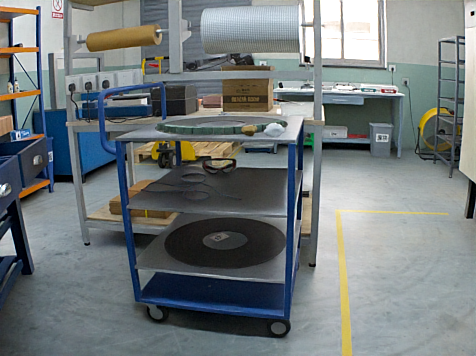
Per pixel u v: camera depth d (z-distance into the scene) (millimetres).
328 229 2582
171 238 1770
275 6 1836
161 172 4114
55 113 3557
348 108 5118
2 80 3138
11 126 1785
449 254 2109
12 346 1350
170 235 1802
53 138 3639
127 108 2138
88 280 1949
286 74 1848
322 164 4322
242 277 1430
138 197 1534
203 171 1906
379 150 4622
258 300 1551
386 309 1649
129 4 5290
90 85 1974
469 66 2318
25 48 2903
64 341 1436
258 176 1801
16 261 1963
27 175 1467
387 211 2859
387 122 5056
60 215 2888
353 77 4988
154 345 1462
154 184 1707
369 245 2314
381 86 4564
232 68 2180
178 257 1586
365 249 2265
